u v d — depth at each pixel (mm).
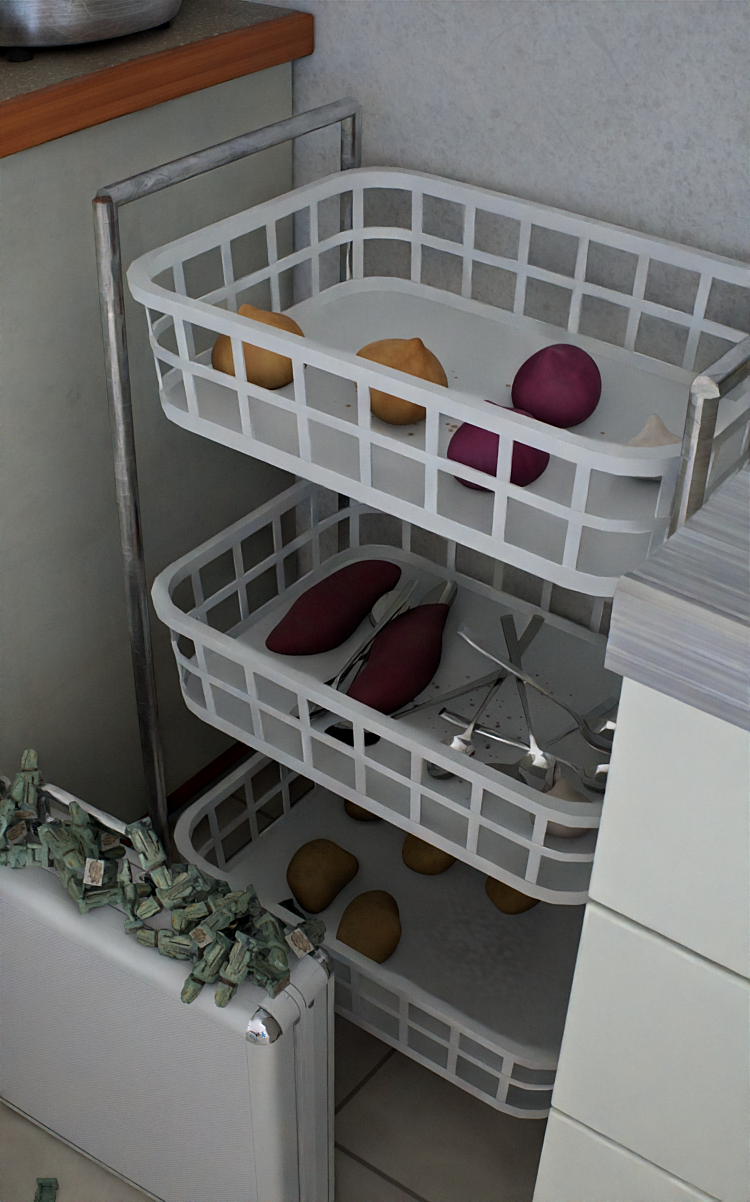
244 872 1453
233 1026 1009
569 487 994
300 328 1100
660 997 631
